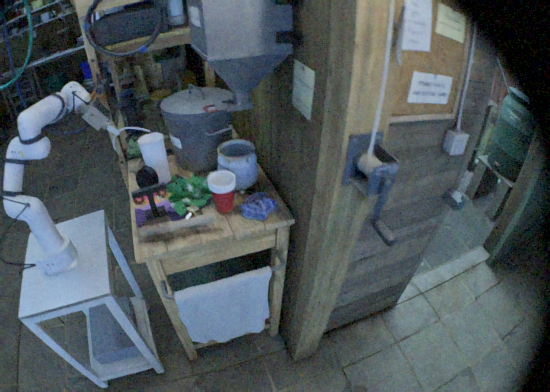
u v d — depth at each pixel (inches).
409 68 23.15
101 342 53.01
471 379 49.12
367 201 29.79
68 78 167.99
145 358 54.73
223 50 24.68
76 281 38.08
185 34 43.62
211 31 23.12
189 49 80.30
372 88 20.59
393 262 49.05
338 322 59.76
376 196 35.35
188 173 45.85
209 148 42.75
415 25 19.81
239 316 45.02
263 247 41.74
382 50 18.33
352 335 61.11
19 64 146.67
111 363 54.07
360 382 53.86
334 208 29.06
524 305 57.85
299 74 26.78
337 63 20.58
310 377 55.86
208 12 21.79
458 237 76.88
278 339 62.17
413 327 60.44
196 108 38.62
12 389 54.41
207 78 48.41
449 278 67.95
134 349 53.24
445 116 28.11
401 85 24.39
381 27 16.93
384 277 51.95
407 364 54.80
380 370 54.93
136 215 39.91
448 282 67.21
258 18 23.15
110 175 108.83
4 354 60.57
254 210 37.42
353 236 33.35
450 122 29.80
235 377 57.16
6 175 32.98
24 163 33.27
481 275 67.10
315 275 37.09
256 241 40.47
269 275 39.90
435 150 32.49
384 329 61.11
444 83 25.02
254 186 42.59
